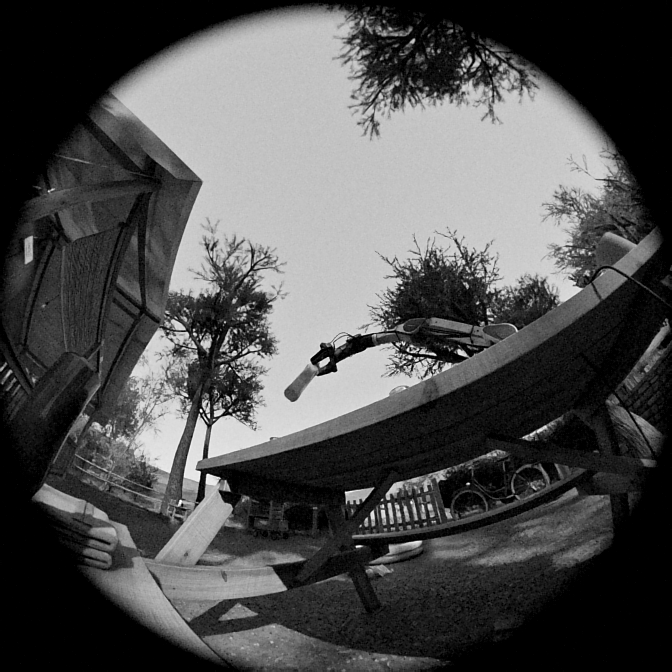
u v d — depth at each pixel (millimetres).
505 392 269
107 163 748
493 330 417
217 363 8811
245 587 293
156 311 3084
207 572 262
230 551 1708
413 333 600
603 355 243
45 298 1782
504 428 416
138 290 2617
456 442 424
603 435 318
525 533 902
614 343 218
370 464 478
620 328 185
